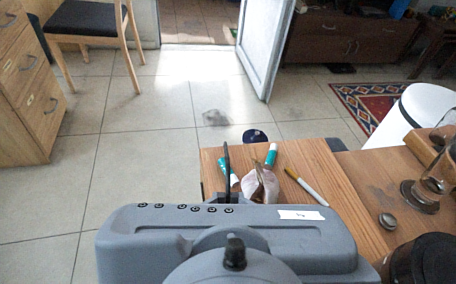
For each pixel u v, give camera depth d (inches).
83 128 57.89
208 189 13.73
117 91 68.46
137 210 7.93
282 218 7.76
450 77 106.61
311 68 93.69
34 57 44.17
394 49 93.42
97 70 73.47
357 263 6.68
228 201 10.30
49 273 37.85
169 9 111.06
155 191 49.74
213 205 8.45
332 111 77.05
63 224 42.92
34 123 44.50
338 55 89.02
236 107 71.42
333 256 6.18
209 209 8.13
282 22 57.68
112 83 70.46
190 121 64.74
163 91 71.42
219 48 93.22
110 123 60.17
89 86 68.14
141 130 60.14
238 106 71.86
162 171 53.15
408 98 35.49
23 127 42.82
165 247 5.81
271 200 12.45
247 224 7.38
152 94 69.80
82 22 56.17
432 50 90.78
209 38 97.93
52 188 46.99
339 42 85.04
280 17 56.85
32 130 43.77
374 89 89.53
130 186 49.67
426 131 20.47
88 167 51.15
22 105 41.36
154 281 5.98
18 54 41.33
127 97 67.40
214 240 6.20
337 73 94.06
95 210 45.39
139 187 49.81
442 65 99.14
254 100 74.93
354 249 6.45
